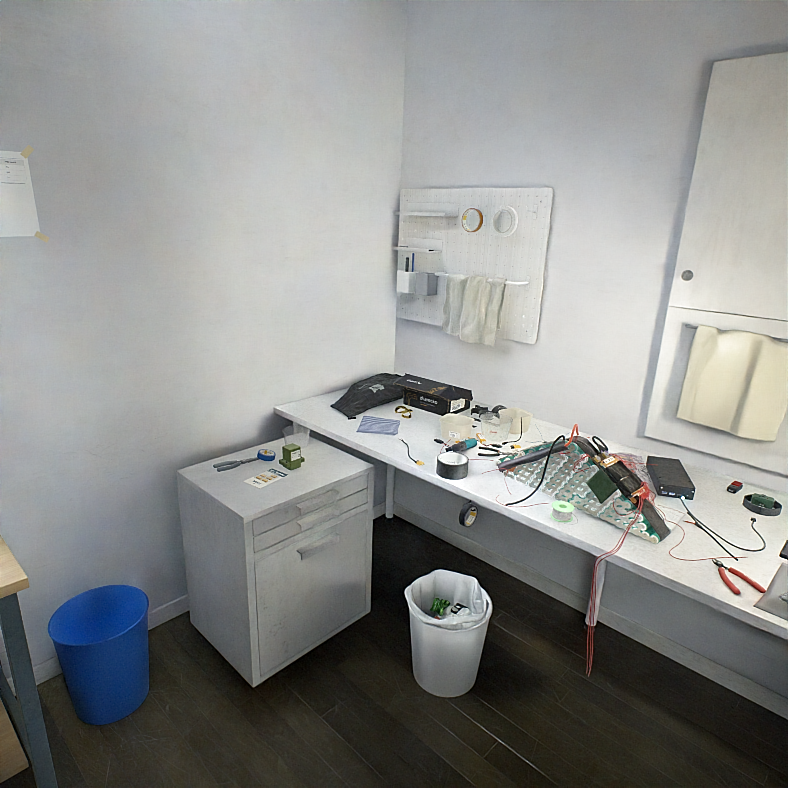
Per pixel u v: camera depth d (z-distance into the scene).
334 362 2.397
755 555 1.318
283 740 1.629
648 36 1.654
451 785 1.517
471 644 1.724
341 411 2.158
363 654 1.960
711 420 1.688
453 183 2.237
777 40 1.450
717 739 1.681
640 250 1.791
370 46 2.142
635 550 1.321
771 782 1.555
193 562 1.829
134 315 1.739
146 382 1.818
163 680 1.821
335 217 2.216
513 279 2.112
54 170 1.496
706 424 1.700
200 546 1.762
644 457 1.854
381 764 1.568
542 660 1.961
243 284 1.990
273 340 2.141
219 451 2.083
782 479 1.642
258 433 2.194
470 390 2.234
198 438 2.006
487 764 1.579
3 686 1.533
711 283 1.650
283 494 1.649
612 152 1.791
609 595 2.119
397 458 1.778
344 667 1.900
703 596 1.178
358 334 2.460
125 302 1.710
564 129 1.884
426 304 2.437
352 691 1.805
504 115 2.025
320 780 1.517
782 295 1.535
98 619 1.784
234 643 1.729
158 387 1.852
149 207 1.695
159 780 1.502
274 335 2.138
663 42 1.630
